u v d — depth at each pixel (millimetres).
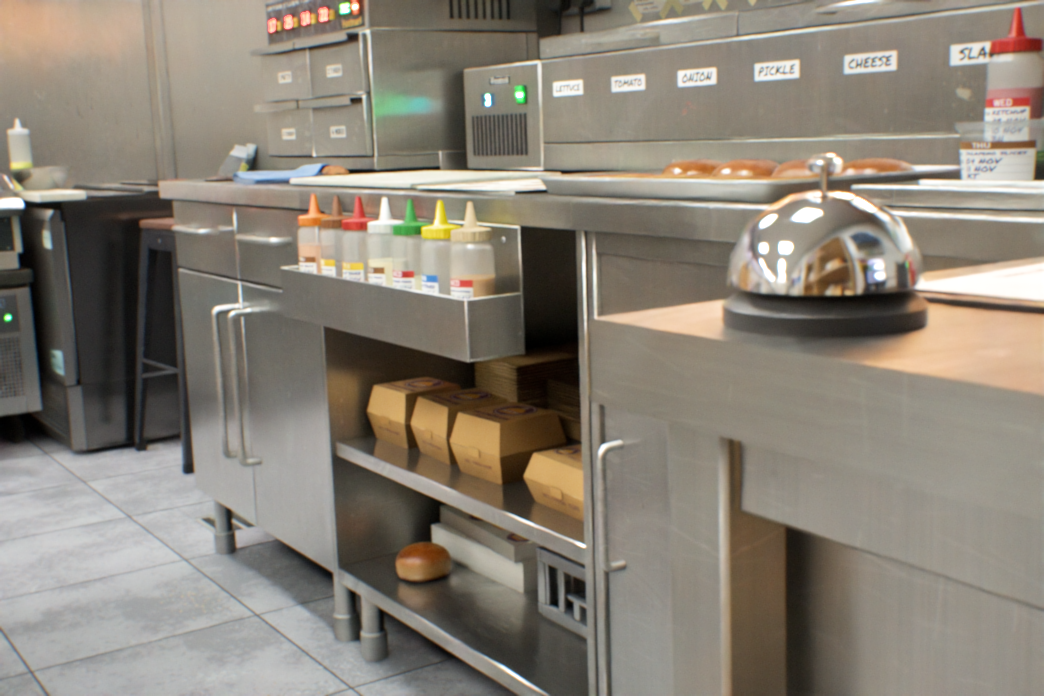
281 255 2486
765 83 1903
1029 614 493
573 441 2325
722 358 514
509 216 1738
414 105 2620
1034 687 495
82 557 3113
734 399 511
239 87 4413
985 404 411
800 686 604
